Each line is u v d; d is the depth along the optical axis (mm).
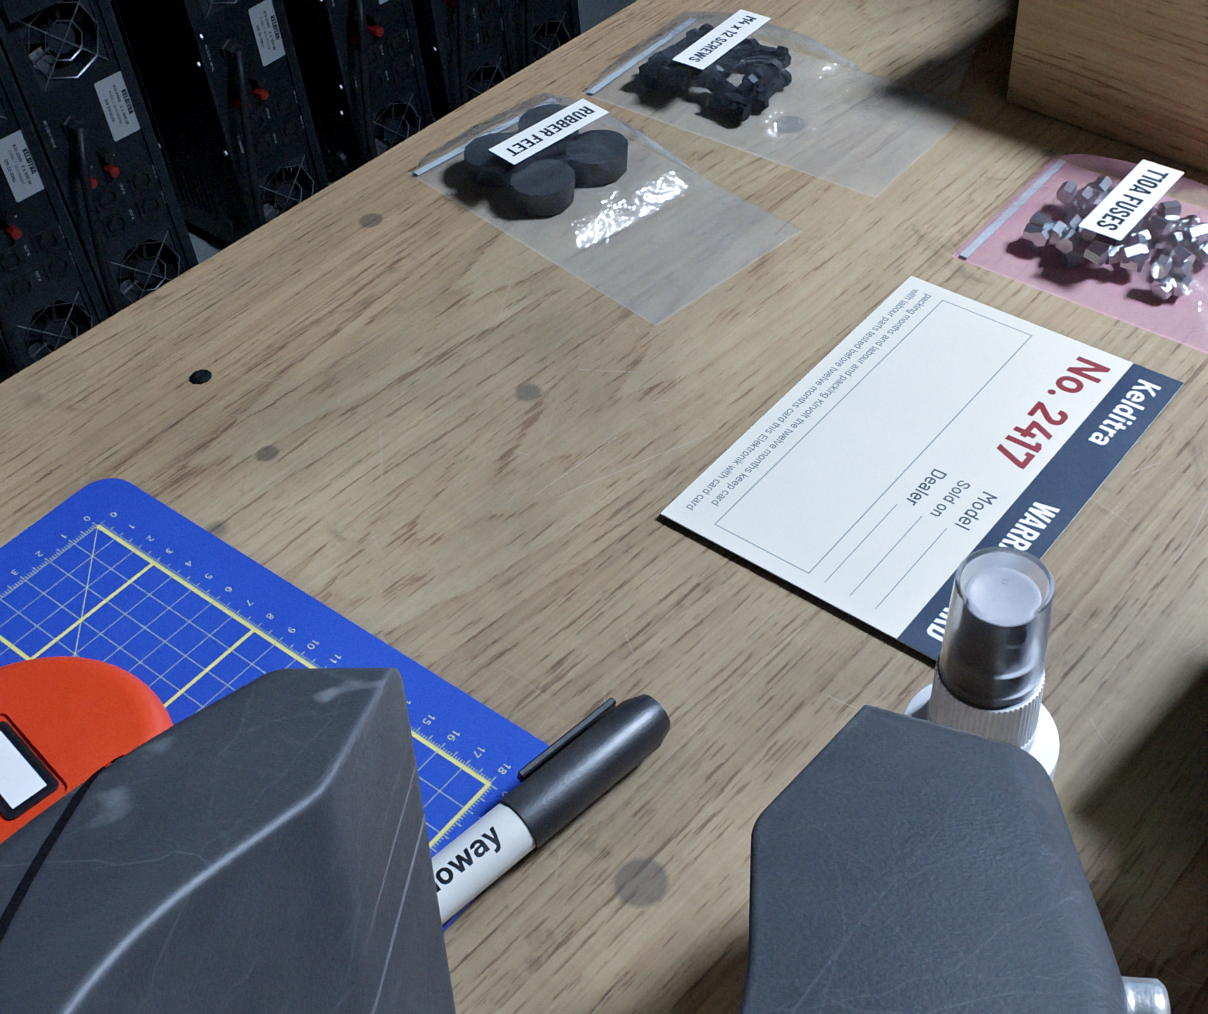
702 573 480
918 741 126
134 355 579
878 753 124
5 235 1746
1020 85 648
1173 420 513
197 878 107
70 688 441
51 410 560
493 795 423
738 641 459
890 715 131
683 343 560
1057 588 465
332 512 511
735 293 579
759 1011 92
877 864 108
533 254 606
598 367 554
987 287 570
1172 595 460
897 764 122
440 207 634
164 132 2018
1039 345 541
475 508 508
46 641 476
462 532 500
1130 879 394
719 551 486
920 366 537
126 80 1783
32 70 1696
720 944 390
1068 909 104
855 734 127
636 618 469
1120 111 621
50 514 516
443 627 472
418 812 151
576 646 463
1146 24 591
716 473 507
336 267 609
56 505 524
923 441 511
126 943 100
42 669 448
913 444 510
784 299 574
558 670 457
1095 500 489
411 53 2092
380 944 135
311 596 481
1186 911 387
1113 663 443
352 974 128
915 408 522
